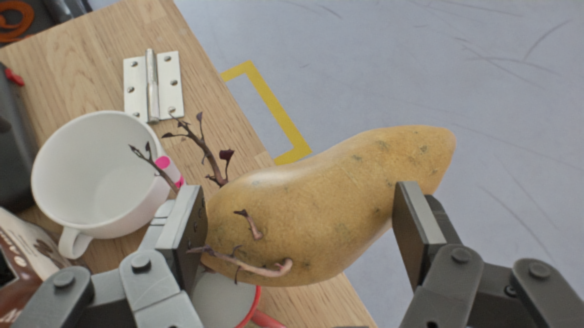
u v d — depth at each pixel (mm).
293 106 1583
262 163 472
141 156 182
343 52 1693
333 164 160
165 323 88
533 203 1425
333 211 150
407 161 162
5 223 316
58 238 411
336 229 149
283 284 161
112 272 115
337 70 1655
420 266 122
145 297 101
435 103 1593
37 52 537
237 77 1638
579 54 1699
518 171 1476
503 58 1687
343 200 152
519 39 1730
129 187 452
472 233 1380
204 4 1800
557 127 1553
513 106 1590
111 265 423
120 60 532
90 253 428
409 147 164
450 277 104
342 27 1749
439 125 1553
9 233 306
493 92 1617
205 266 181
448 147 167
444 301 91
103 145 438
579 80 1644
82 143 421
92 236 383
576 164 1489
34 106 502
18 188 415
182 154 476
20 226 341
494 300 106
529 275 104
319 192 152
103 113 404
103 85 515
